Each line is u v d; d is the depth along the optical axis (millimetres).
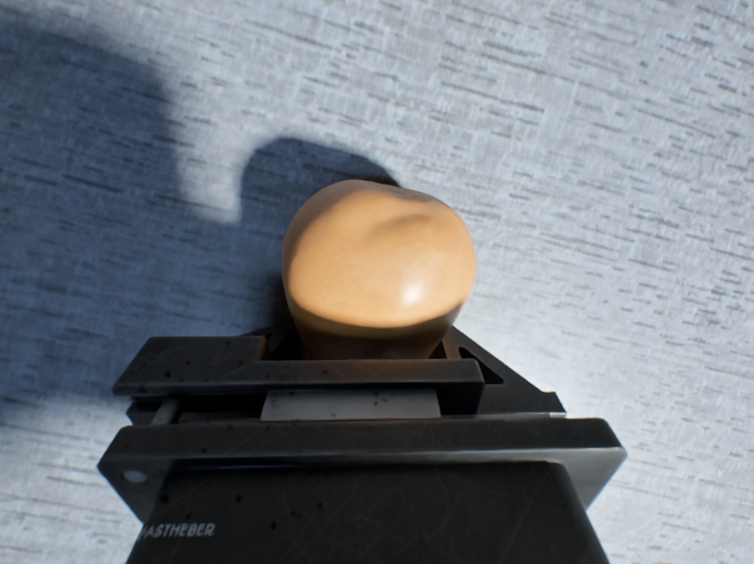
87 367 150
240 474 67
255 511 62
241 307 155
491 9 155
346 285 94
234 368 84
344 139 153
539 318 170
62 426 151
